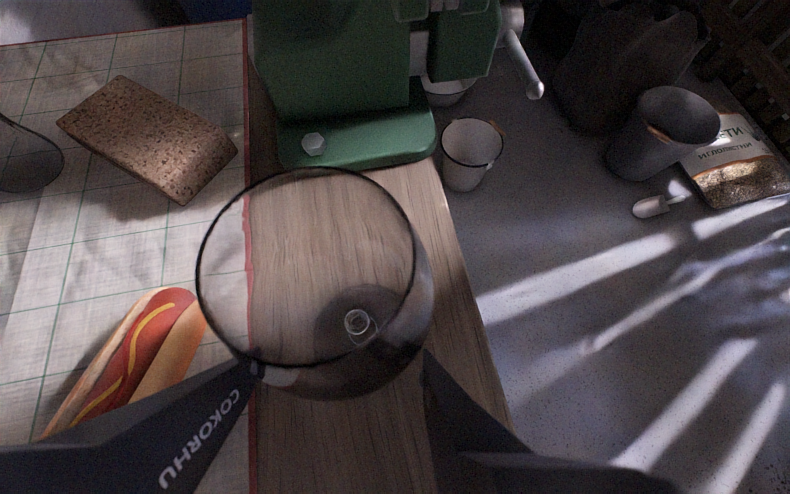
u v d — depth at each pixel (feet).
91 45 0.974
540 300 3.597
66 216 0.746
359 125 0.807
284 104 0.745
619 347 3.408
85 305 0.665
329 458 0.569
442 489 0.267
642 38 3.353
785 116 4.334
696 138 3.792
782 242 3.917
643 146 3.706
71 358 0.625
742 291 3.667
